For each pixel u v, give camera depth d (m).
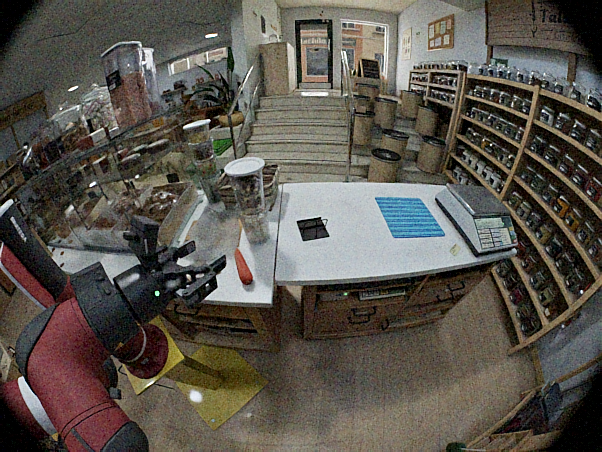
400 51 3.374
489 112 1.318
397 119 2.586
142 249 0.187
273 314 1.025
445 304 0.942
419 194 0.916
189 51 4.013
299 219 0.792
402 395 0.788
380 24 3.224
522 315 0.739
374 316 0.883
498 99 0.982
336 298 0.810
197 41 3.270
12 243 0.103
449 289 0.707
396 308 0.839
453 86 1.599
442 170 2.137
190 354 1.044
